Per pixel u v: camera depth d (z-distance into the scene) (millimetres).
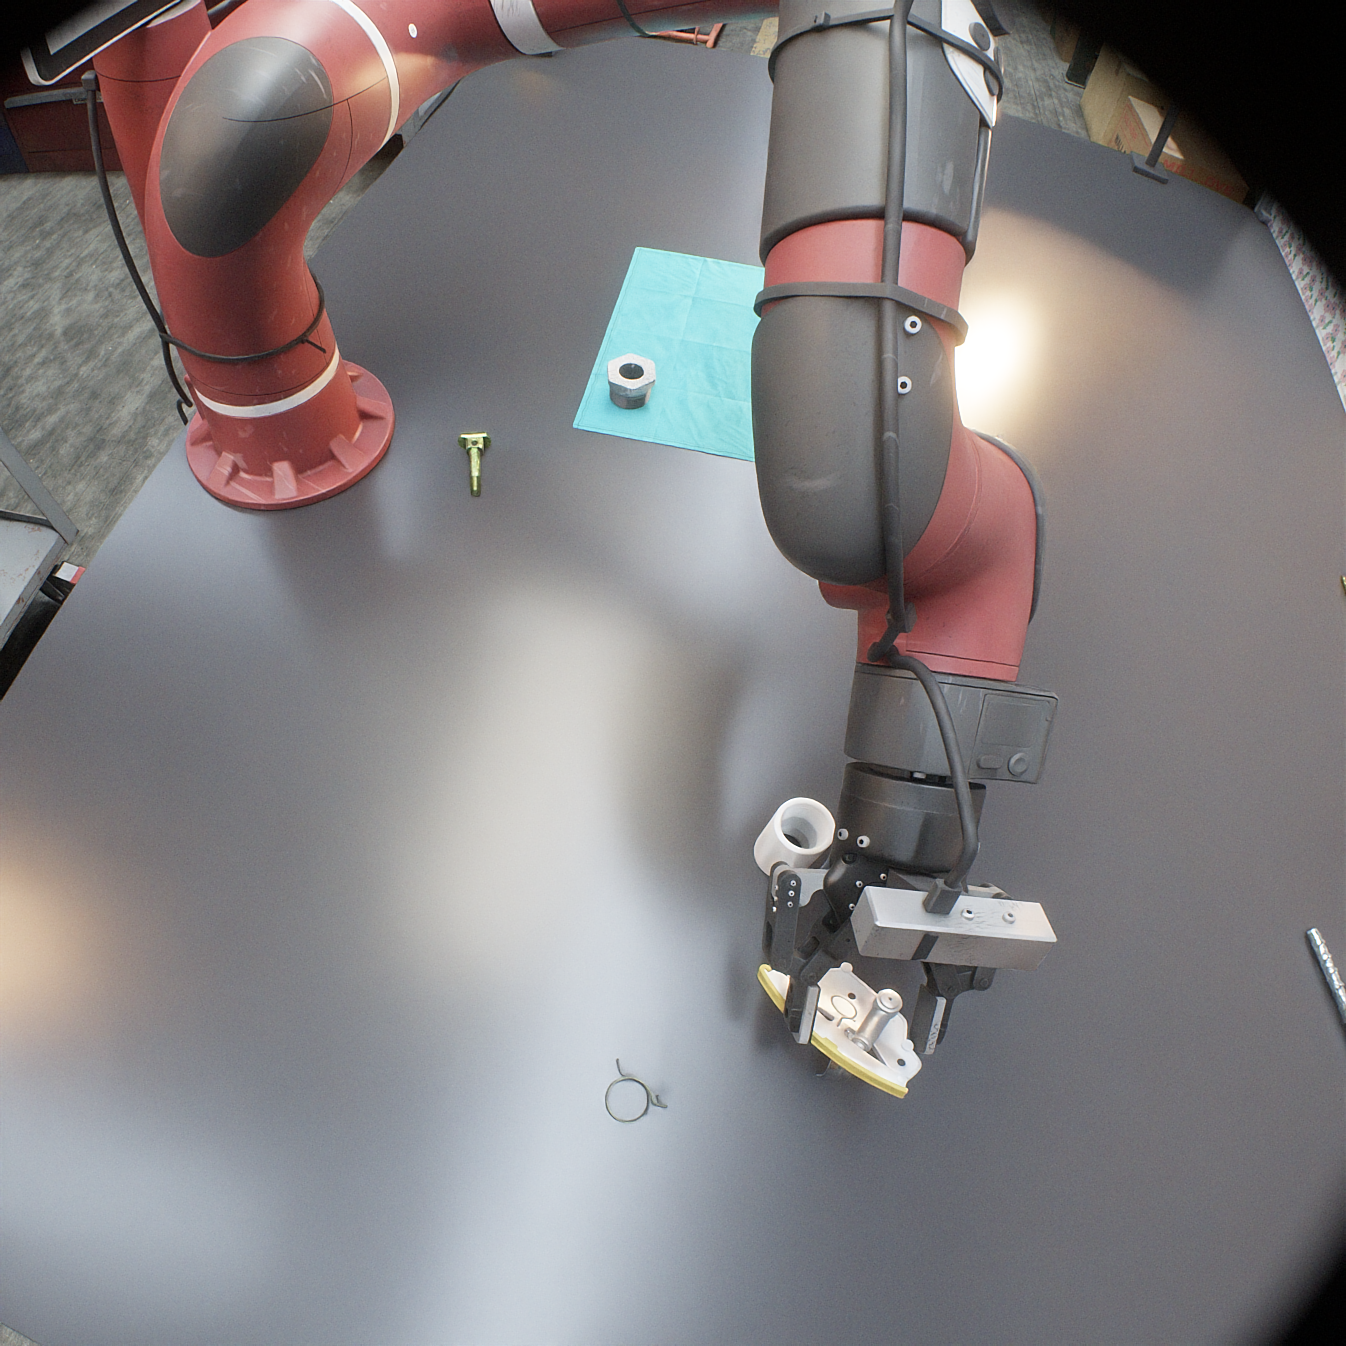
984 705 388
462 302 855
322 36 429
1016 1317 472
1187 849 602
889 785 408
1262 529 740
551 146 997
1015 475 356
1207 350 856
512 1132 522
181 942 572
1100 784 624
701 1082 535
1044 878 593
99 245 2060
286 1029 548
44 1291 474
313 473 738
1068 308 874
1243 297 913
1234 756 635
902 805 405
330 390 697
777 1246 494
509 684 659
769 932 462
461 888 589
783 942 442
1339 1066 529
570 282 870
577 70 1097
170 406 1772
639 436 770
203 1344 466
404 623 683
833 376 281
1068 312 870
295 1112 526
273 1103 528
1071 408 801
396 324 840
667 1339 472
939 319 266
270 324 591
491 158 984
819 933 456
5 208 2187
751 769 629
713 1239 496
